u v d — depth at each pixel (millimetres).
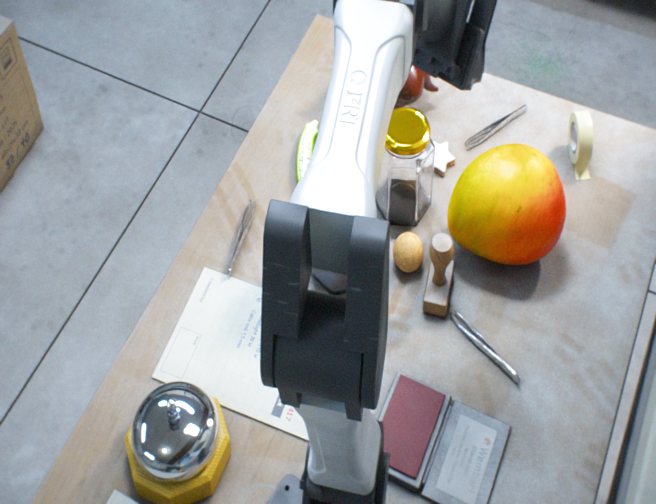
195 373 1220
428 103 1478
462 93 1487
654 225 1337
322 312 752
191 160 2687
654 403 676
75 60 2922
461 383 1206
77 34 2981
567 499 1120
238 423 1183
